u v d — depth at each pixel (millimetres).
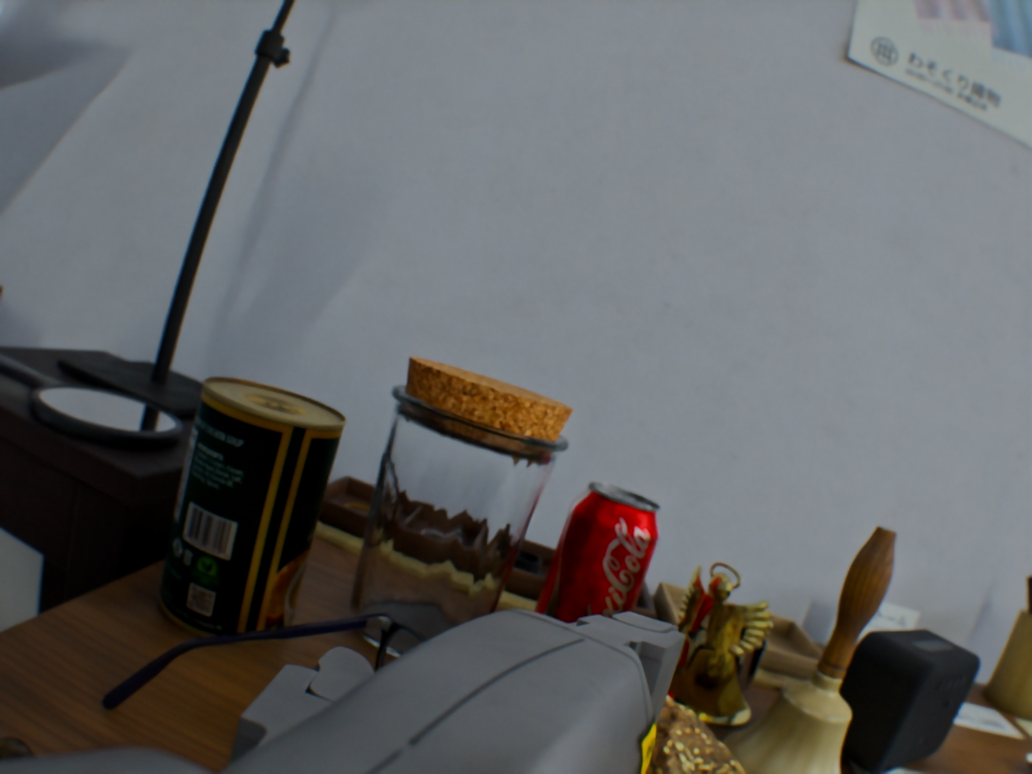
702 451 628
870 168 601
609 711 83
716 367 624
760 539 624
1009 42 572
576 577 384
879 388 608
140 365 587
